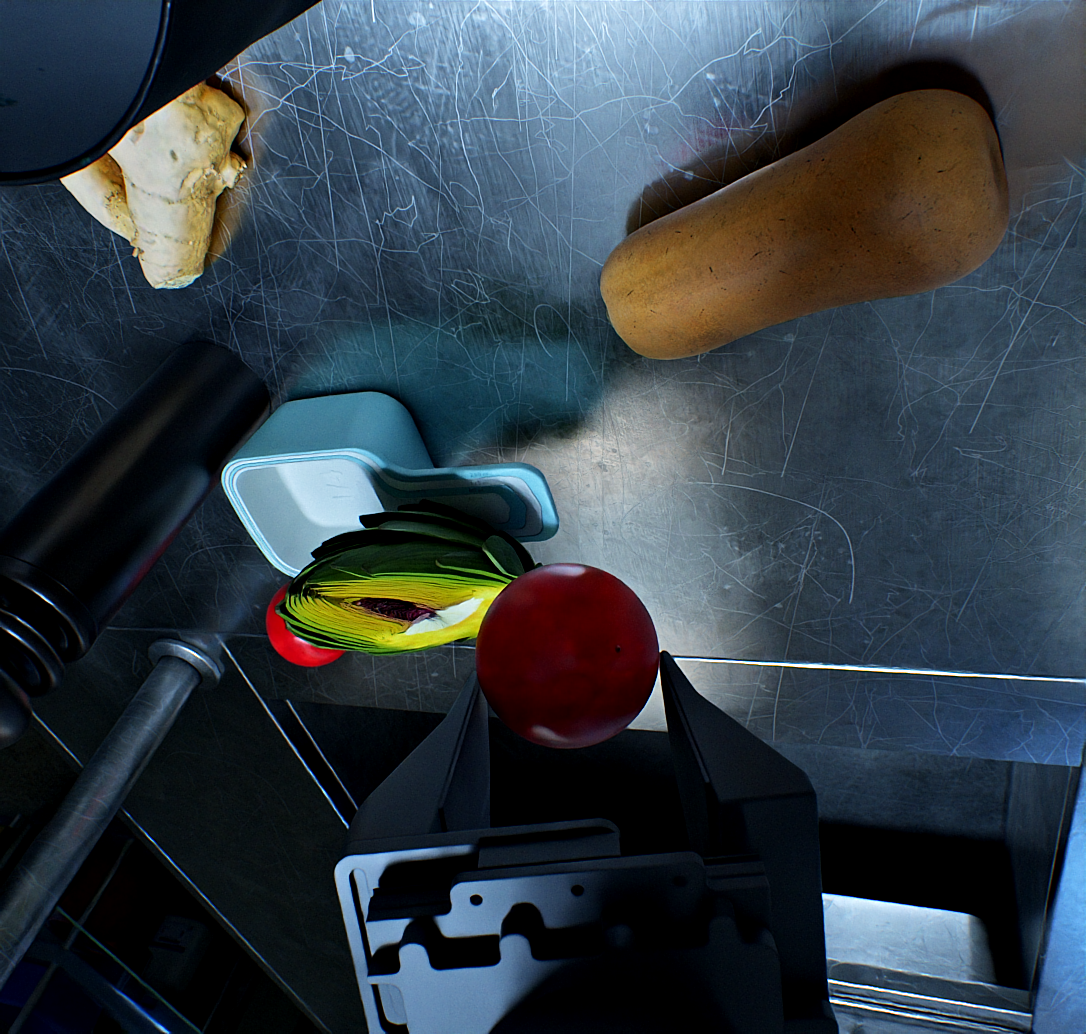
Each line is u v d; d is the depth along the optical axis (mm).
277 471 457
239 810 813
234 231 402
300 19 332
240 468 419
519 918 184
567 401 414
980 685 462
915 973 709
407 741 871
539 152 341
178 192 361
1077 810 505
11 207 427
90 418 513
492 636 253
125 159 353
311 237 393
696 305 311
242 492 434
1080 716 457
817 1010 206
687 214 312
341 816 768
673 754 260
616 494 443
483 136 343
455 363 417
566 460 437
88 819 567
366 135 355
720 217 300
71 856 553
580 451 431
